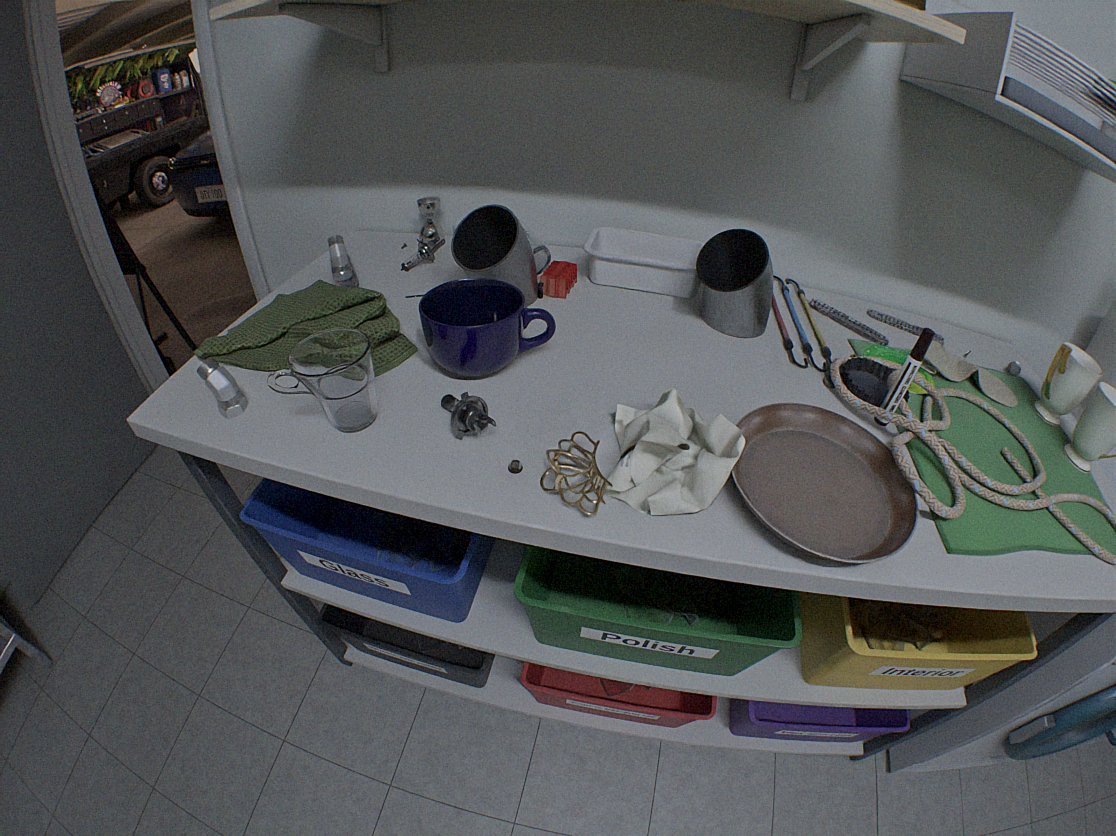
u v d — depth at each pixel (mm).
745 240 613
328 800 851
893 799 837
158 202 4431
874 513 415
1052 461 481
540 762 970
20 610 996
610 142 722
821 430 496
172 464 1570
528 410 516
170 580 1216
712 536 403
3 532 912
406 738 989
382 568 652
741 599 794
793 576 380
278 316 632
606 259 707
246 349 584
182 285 2757
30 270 928
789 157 667
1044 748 627
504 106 712
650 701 1022
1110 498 429
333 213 908
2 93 596
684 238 771
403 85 709
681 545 395
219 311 2457
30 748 692
